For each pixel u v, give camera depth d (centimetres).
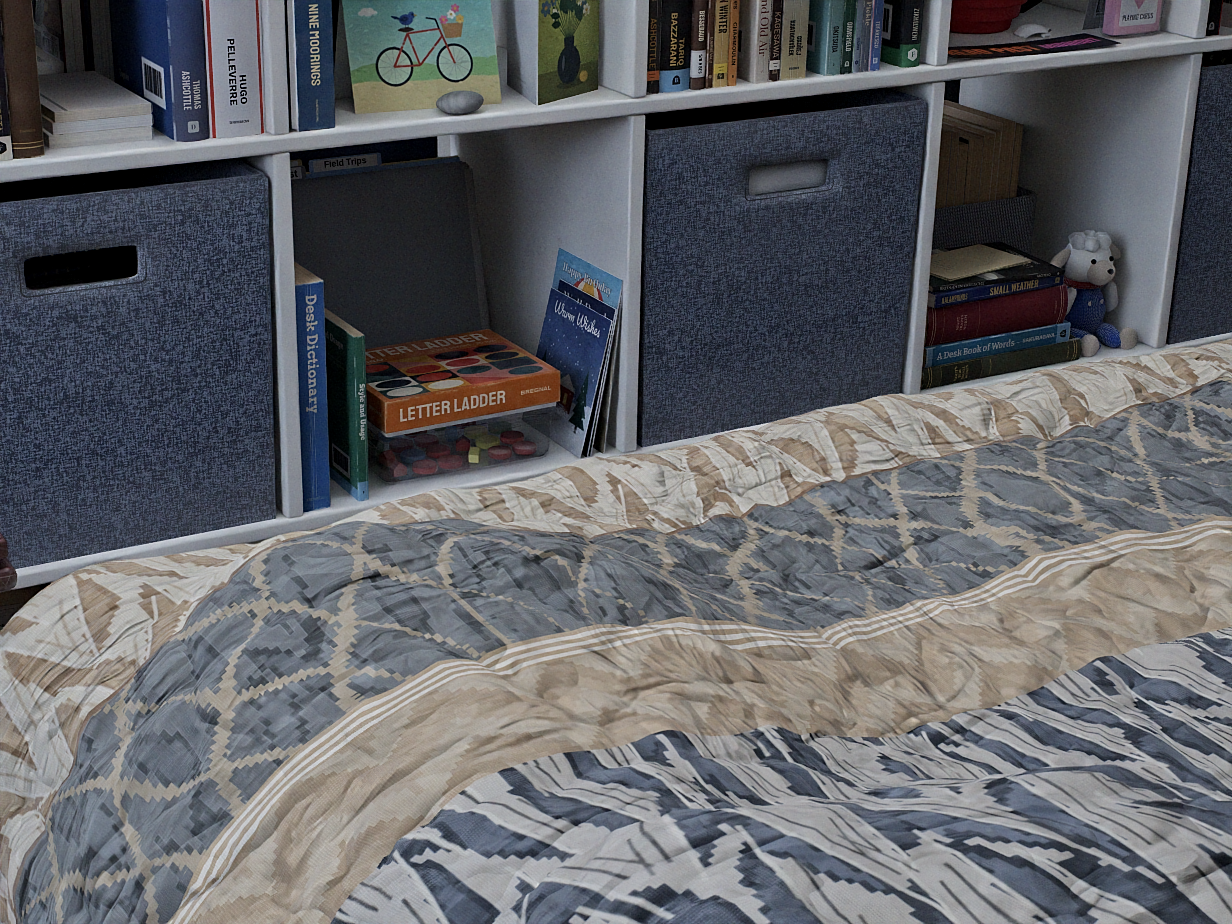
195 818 99.3
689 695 102.3
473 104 186.4
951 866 77.8
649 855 79.7
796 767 97.7
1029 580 124.1
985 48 220.0
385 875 89.5
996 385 155.3
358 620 105.2
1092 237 238.9
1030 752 106.1
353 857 92.0
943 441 145.1
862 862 78.2
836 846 79.4
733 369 211.4
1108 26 226.6
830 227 211.3
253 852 95.2
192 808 99.9
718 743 99.5
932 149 214.2
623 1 192.6
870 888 76.5
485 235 225.6
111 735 108.0
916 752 106.1
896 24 209.6
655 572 115.9
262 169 181.0
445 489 135.8
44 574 180.3
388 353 205.8
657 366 206.4
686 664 105.2
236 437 186.0
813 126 205.8
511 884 85.6
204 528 187.5
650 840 80.8
